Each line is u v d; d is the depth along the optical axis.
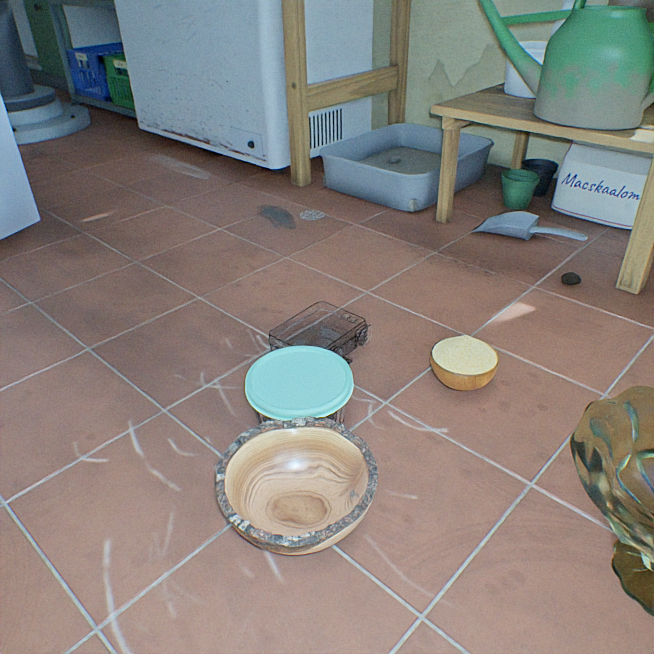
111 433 0.878
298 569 0.679
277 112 1.694
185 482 0.794
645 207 1.104
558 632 0.611
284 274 1.293
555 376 0.970
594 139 1.121
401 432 0.866
